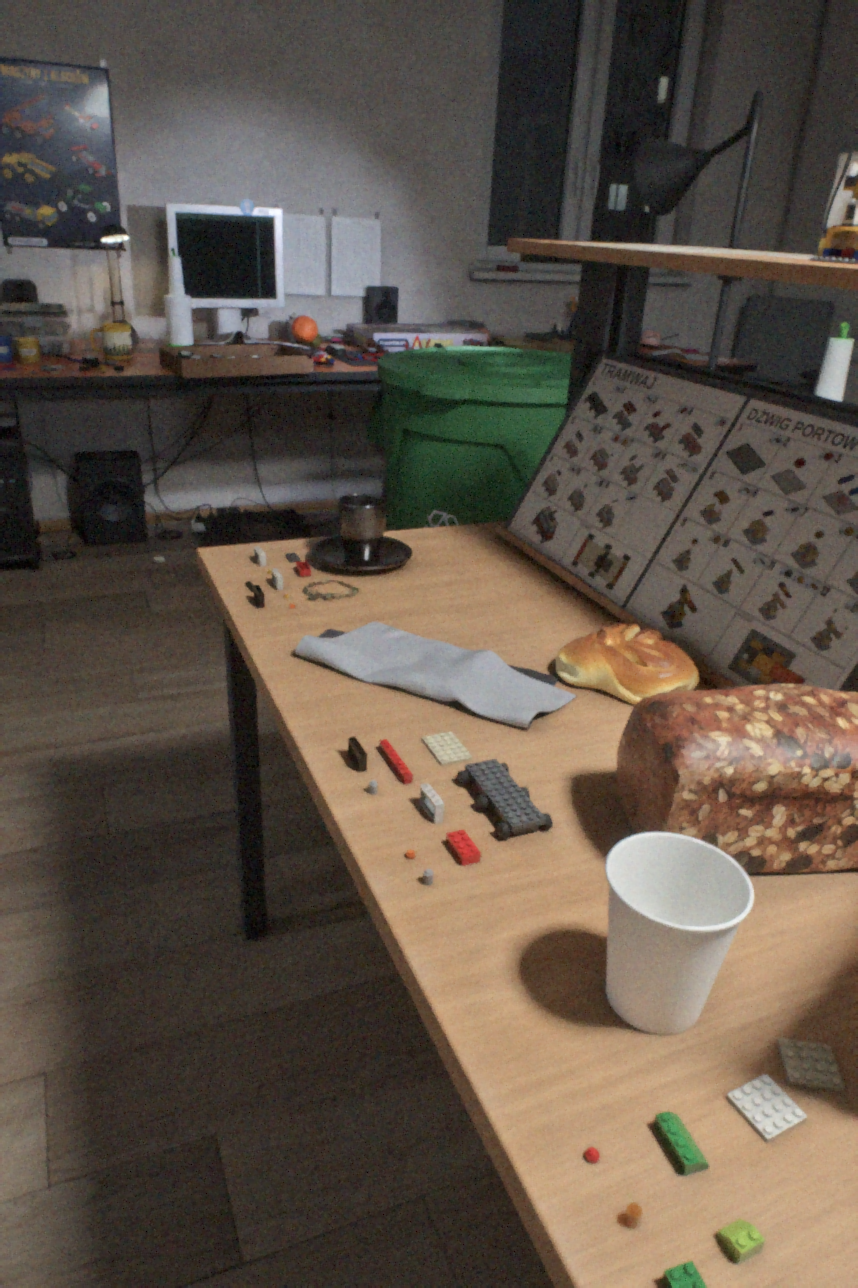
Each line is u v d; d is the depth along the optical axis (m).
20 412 3.364
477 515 2.256
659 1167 0.481
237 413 3.678
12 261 3.150
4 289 3.065
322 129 3.352
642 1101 0.518
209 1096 1.326
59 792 1.992
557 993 0.588
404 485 2.360
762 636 0.962
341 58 3.276
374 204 3.538
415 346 3.335
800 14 3.881
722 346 4.458
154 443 3.601
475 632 1.099
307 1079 1.360
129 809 1.948
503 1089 0.521
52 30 2.919
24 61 2.924
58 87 2.988
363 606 1.157
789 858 0.694
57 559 3.288
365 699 0.935
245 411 3.687
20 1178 1.200
